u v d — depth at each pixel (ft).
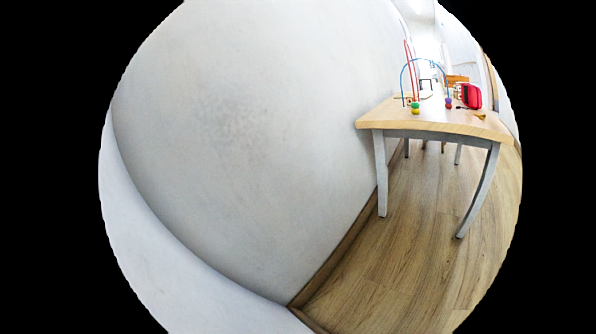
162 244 0.350
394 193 2.415
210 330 0.198
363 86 1.587
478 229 1.083
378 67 1.932
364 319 1.013
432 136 1.028
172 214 0.496
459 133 0.736
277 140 0.884
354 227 1.863
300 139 1.015
